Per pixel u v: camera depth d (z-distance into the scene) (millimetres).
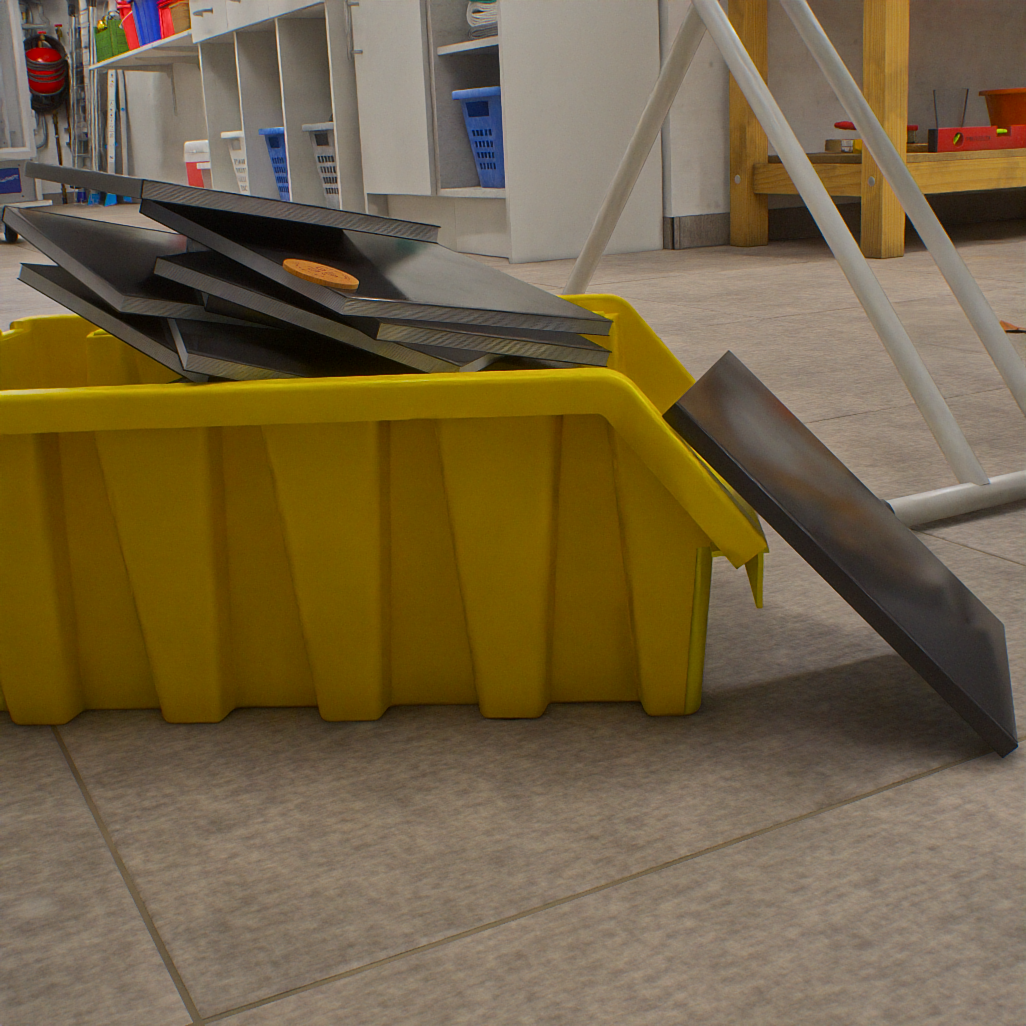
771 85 3323
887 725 667
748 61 1162
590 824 587
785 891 528
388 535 680
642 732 674
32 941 517
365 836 586
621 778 627
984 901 513
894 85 2777
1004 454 1183
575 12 3048
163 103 7330
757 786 613
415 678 711
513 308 740
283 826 598
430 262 805
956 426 1023
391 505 677
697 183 3283
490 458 645
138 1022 466
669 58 1329
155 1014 470
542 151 3088
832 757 637
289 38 4121
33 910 539
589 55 3089
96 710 732
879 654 756
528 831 584
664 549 656
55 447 673
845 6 3377
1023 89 3240
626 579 681
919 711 681
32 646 696
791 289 2414
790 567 912
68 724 715
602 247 1528
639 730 677
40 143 8789
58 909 539
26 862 576
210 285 672
